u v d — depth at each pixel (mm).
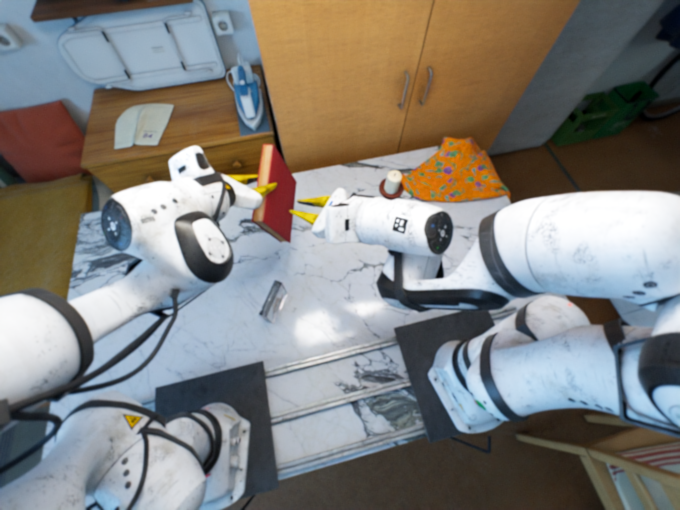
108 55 1236
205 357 880
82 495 362
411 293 493
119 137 1235
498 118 1327
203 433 606
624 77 2142
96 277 990
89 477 410
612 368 354
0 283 1221
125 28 1180
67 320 291
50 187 1405
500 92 1196
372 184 1152
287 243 1043
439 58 1000
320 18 811
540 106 1933
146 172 1293
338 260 1014
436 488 1409
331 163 1329
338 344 895
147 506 409
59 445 413
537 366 443
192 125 1273
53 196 1382
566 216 292
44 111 1368
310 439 790
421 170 1175
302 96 1005
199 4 1179
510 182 2186
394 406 823
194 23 1220
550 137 2355
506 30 968
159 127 1260
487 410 499
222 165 1359
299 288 971
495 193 1101
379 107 1120
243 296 960
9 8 1084
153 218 402
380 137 1259
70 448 399
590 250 270
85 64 1242
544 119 2058
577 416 1536
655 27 1824
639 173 2218
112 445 433
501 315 911
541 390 441
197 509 445
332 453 760
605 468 1074
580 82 1829
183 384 825
